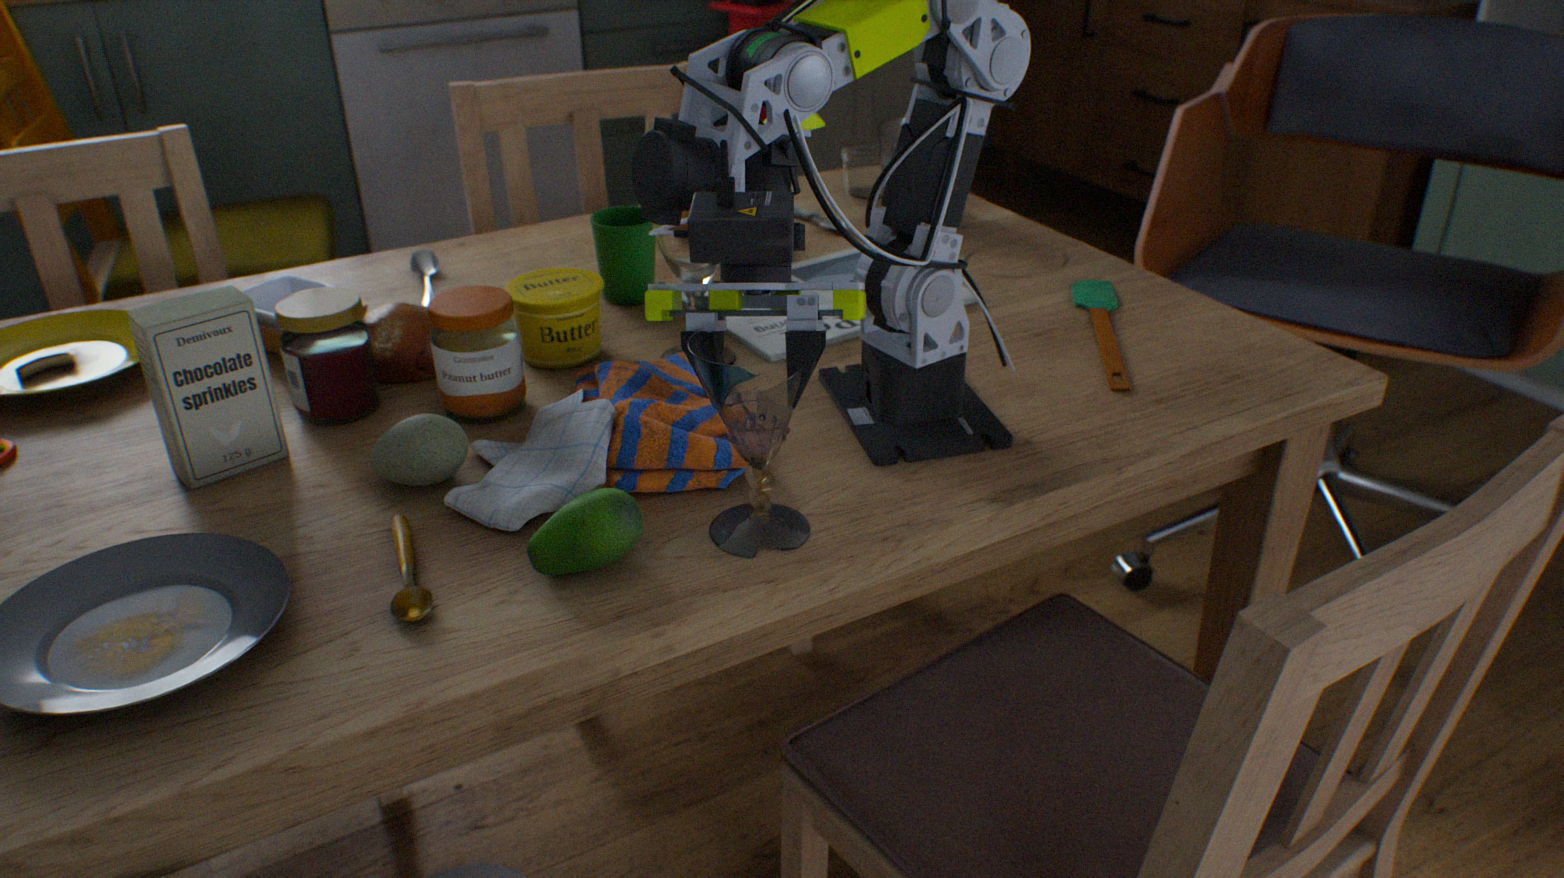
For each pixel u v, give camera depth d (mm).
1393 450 2534
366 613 863
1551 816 1658
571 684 827
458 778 1741
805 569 905
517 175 1880
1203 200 2130
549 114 1868
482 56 2911
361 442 1081
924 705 1206
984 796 1099
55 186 1552
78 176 1560
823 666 1949
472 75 2919
